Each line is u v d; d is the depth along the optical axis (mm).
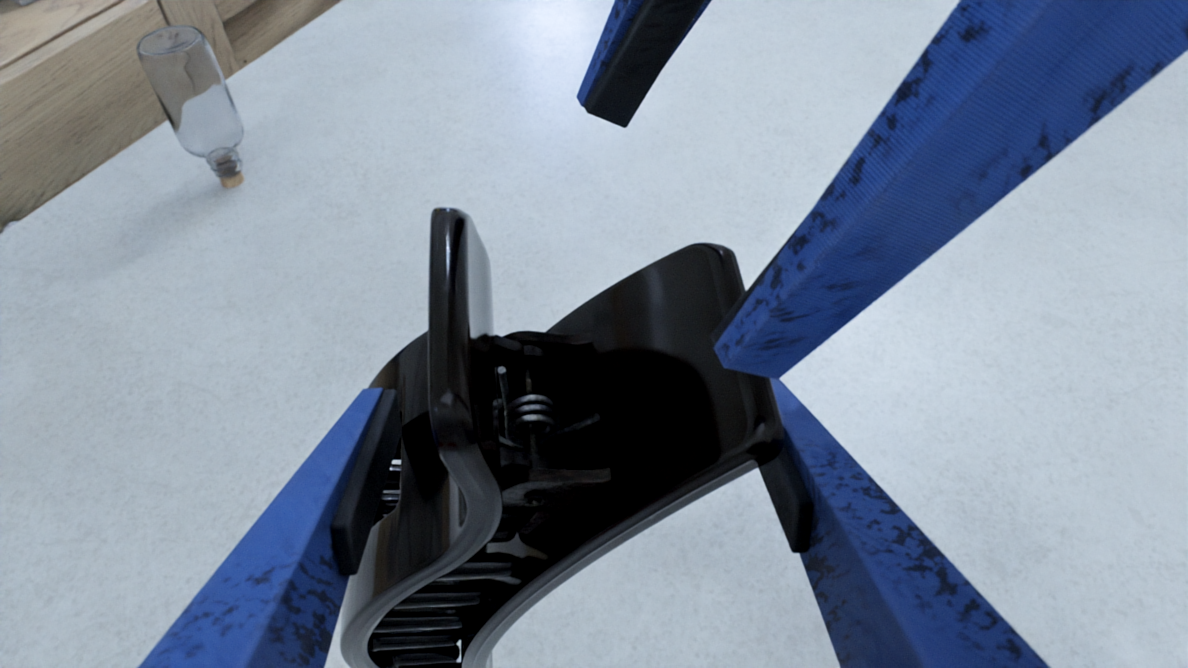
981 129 65
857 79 590
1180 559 331
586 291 452
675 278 113
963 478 361
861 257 75
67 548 357
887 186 68
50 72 595
